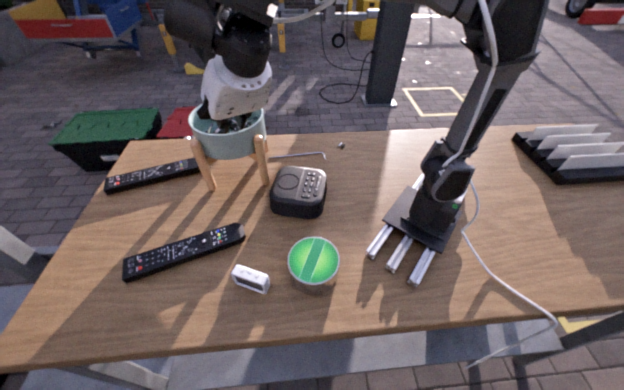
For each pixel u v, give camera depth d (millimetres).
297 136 854
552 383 1129
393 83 2601
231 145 581
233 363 892
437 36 4358
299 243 522
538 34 298
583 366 1173
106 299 488
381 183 711
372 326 464
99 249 560
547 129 791
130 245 567
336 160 774
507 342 949
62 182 1907
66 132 1838
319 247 516
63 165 2033
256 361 897
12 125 2393
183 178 712
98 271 526
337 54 3729
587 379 1140
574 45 4157
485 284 520
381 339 949
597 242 592
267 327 460
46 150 2155
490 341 951
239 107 427
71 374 1099
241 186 695
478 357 915
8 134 2297
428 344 941
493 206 661
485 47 360
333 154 793
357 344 937
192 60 3496
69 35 2511
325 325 463
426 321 471
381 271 535
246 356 906
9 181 1905
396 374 1142
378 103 2745
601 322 823
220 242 550
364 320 470
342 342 941
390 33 2270
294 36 4241
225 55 327
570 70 3467
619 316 775
